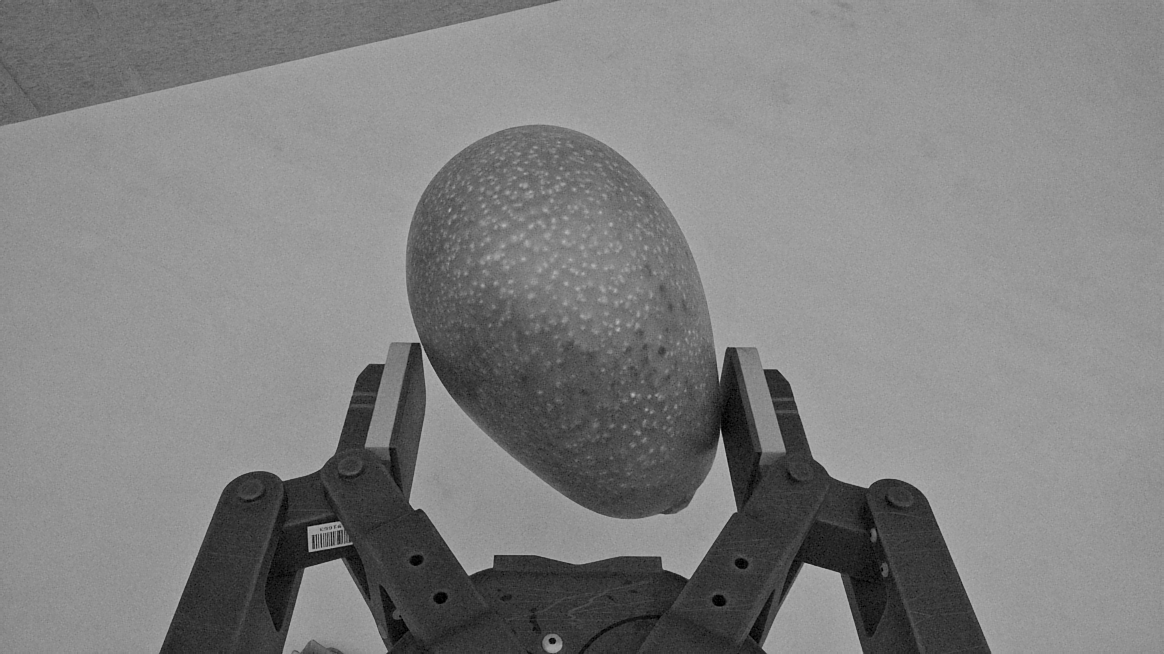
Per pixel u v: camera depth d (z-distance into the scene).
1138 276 0.404
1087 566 0.342
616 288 0.174
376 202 0.409
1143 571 0.342
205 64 0.975
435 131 0.429
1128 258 0.409
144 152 0.417
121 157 0.415
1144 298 0.399
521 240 0.173
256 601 0.150
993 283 0.400
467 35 0.459
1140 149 0.439
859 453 0.360
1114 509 0.353
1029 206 0.421
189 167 0.414
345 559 0.177
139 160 0.415
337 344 0.374
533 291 0.172
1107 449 0.365
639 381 0.180
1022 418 0.370
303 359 0.371
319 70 0.444
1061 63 0.464
